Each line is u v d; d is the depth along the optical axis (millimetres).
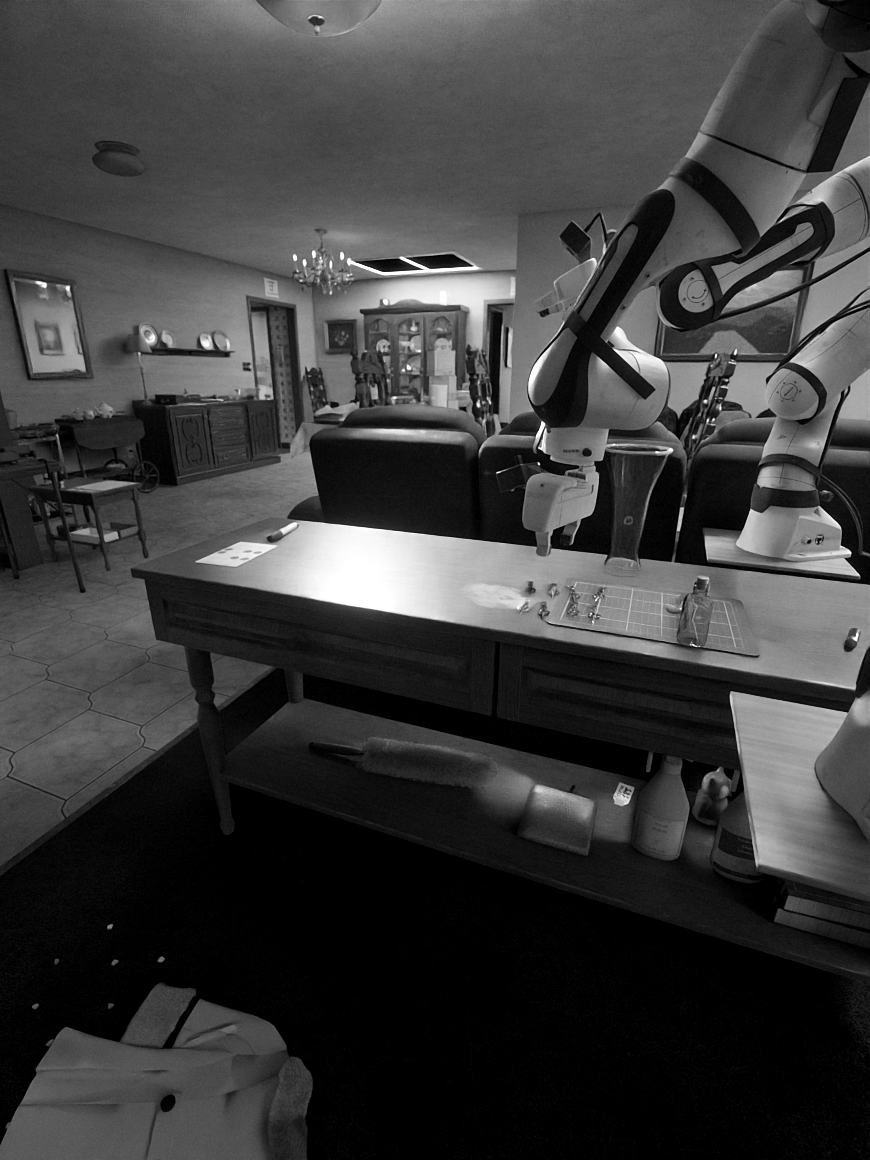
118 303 5380
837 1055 924
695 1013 993
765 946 913
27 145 3218
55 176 3738
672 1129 833
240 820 1434
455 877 1274
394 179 3866
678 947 1113
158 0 1970
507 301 7271
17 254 4474
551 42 2238
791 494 1105
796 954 897
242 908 1194
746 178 488
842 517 1243
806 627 841
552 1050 939
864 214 804
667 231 524
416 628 901
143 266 5576
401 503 1665
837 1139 816
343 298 8096
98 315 5206
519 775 1313
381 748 1305
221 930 1145
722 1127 834
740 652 759
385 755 1303
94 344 5211
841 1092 874
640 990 1033
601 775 1313
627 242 549
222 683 2076
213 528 4180
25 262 4540
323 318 8314
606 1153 807
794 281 4133
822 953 897
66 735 1765
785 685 701
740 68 466
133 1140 805
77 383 5110
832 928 914
